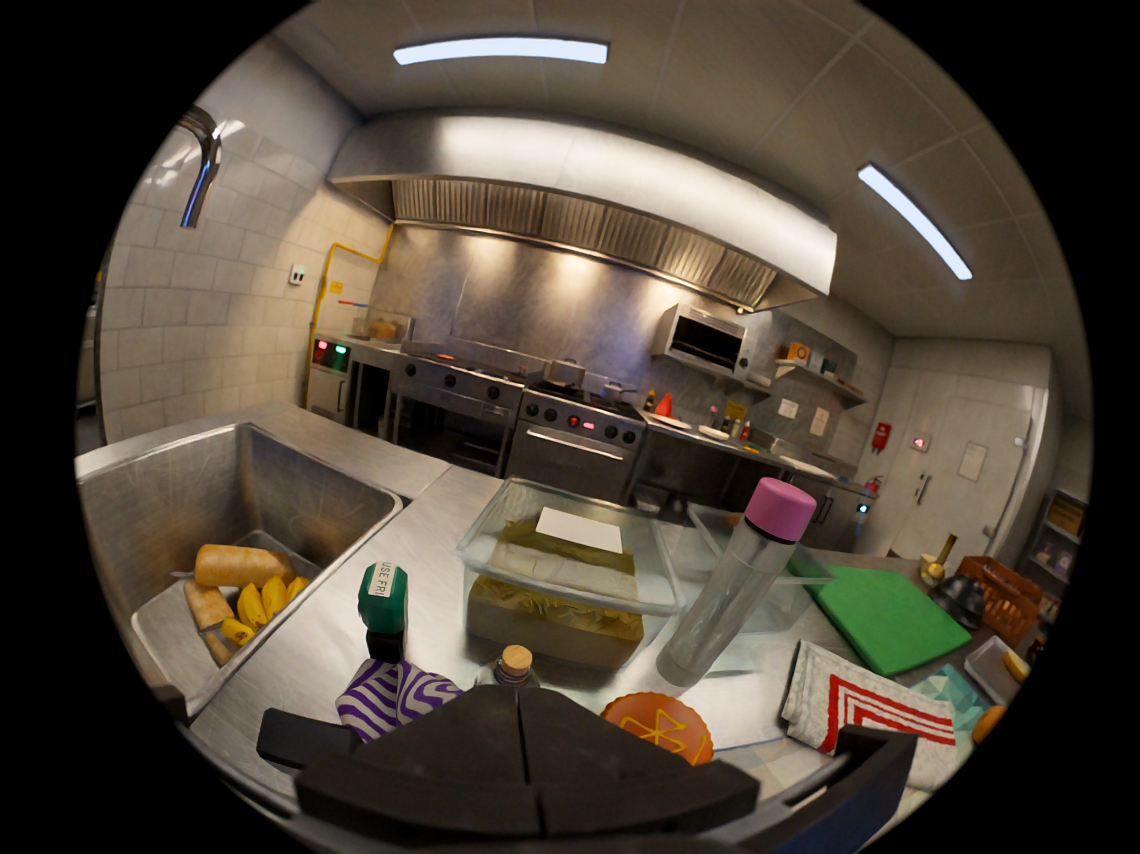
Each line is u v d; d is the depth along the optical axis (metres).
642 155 1.258
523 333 2.480
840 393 2.510
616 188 1.312
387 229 2.202
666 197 1.318
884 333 2.396
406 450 0.523
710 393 2.579
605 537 0.260
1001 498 0.896
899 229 1.049
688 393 2.581
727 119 0.992
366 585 0.152
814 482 1.924
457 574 0.286
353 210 1.688
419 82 0.948
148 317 0.442
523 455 1.883
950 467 1.476
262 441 0.362
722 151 1.266
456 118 1.176
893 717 0.121
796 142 0.932
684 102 0.974
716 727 0.166
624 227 2.016
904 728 0.101
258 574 0.282
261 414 0.411
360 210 1.761
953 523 1.311
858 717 0.137
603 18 0.531
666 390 2.578
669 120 1.151
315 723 0.059
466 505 0.421
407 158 1.233
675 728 0.158
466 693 0.071
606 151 1.256
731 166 1.331
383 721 0.108
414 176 1.291
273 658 0.108
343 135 1.150
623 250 2.173
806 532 2.022
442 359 2.004
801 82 0.554
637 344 2.495
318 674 0.121
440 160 1.251
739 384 2.379
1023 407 0.792
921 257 1.112
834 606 0.338
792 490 0.185
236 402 1.233
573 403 1.800
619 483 1.919
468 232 2.273
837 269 1.927
